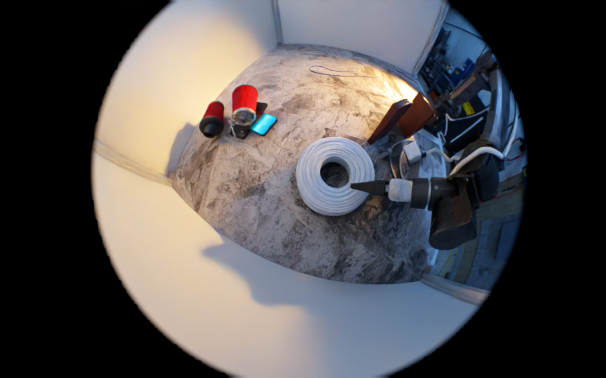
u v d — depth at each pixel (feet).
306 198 0.768
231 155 1.066
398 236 0.810
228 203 0.928
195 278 0.244
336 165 1.013
